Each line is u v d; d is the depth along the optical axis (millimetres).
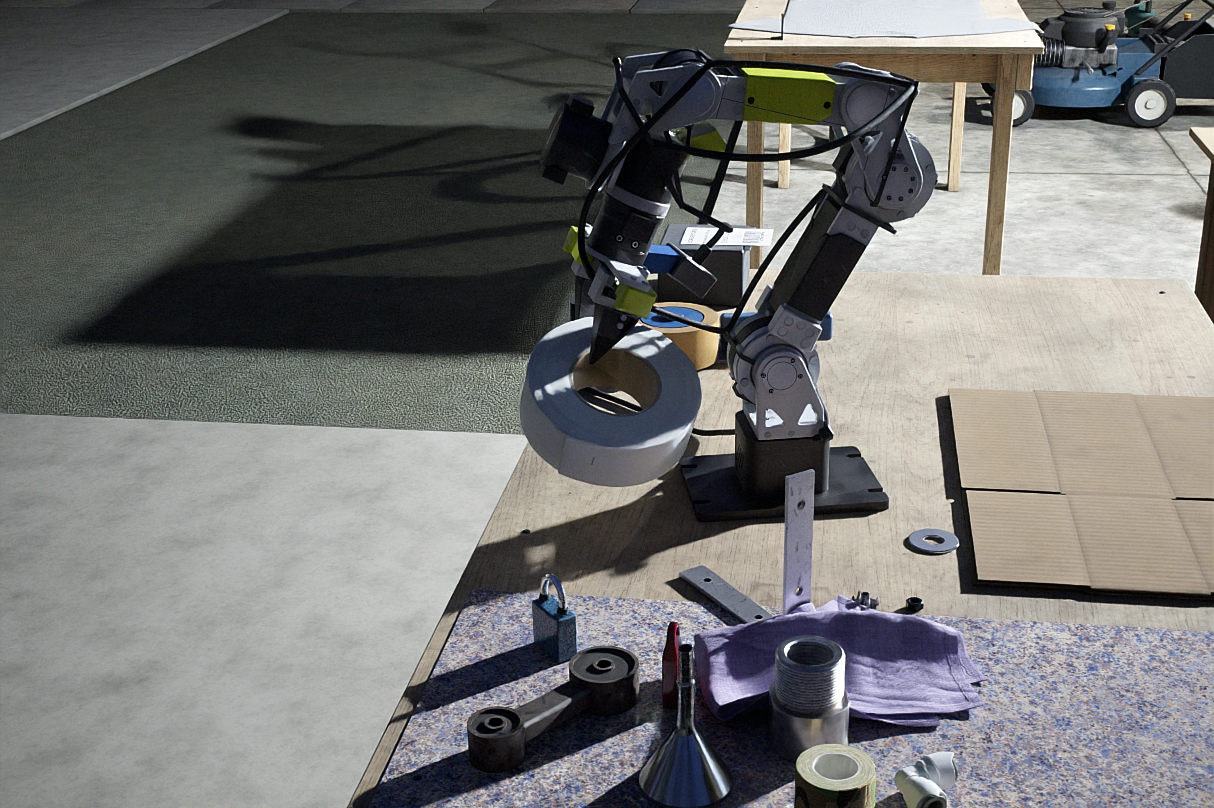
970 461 1528
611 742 1113
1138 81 6443
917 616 1267
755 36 3938
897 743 1105
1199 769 1071
